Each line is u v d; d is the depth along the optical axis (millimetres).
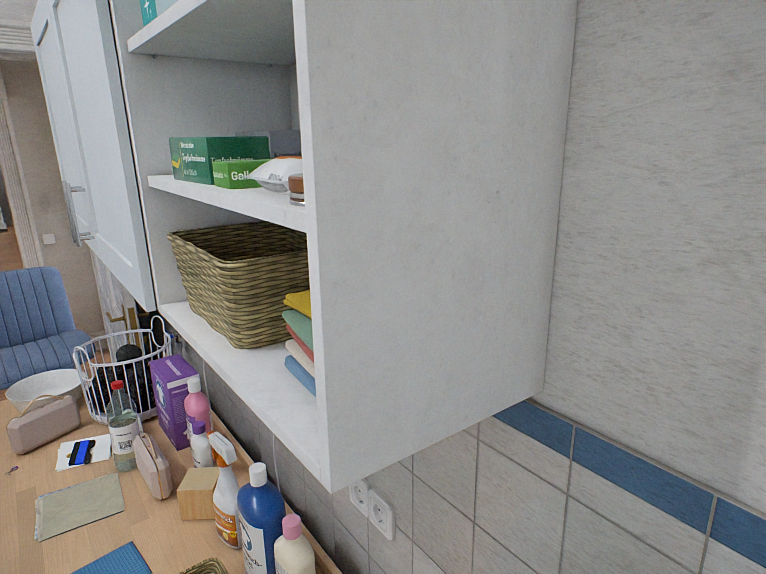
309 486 1300
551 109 514
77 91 1155
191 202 907
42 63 1663
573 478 607
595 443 570
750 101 404
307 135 365
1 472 1463
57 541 1209
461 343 511
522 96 483
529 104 492
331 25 350
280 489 1490
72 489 1380
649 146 473
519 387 593
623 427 549
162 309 900
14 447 1517
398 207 422
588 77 508
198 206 916
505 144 484
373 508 1019
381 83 385
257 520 989
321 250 386
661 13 444
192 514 1262
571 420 597
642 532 545
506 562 734
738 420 455
